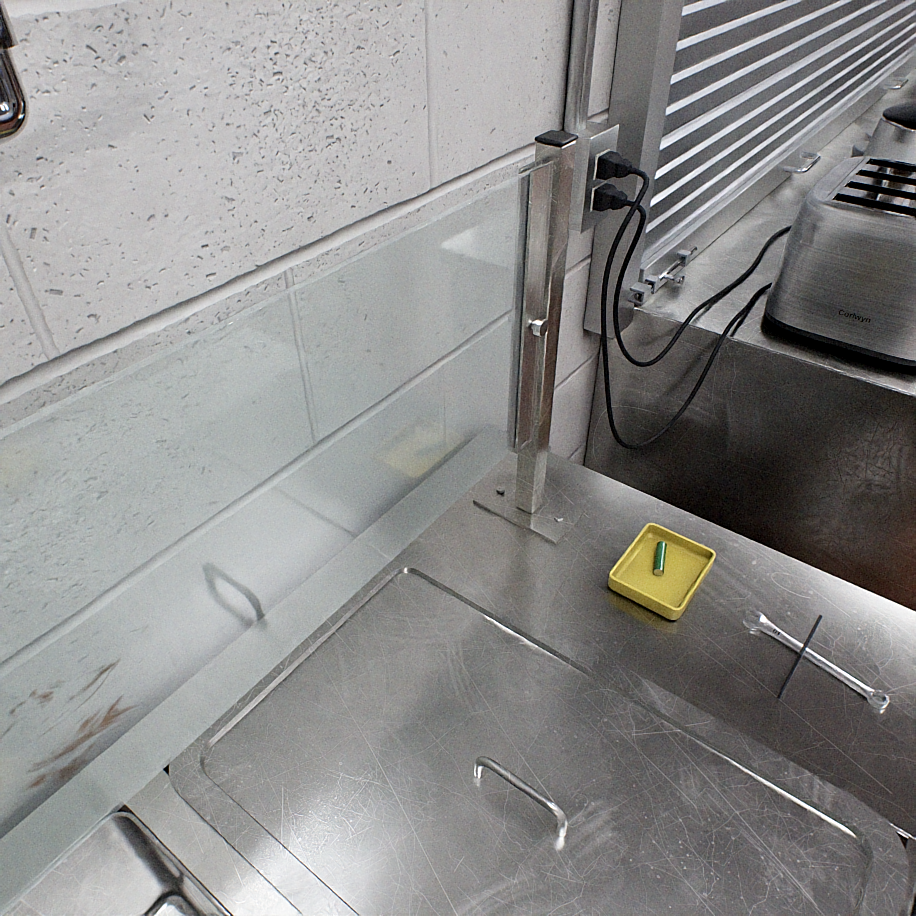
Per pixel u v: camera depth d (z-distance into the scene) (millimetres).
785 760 602
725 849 554
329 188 604
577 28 786
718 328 1089
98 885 595
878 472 1052
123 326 500
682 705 642
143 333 515
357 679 671
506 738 625
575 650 687
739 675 671
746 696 654
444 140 700
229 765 608
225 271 551
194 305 540
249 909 522
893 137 1188
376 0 568
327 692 661
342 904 521
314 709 648
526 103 787
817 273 1000
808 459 1109
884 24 1851
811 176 1608
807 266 1005
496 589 751
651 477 1320
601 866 545
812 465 1110
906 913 519
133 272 490
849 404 1025
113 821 577
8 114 295
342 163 605
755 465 1172
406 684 667
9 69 291
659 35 857
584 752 615
